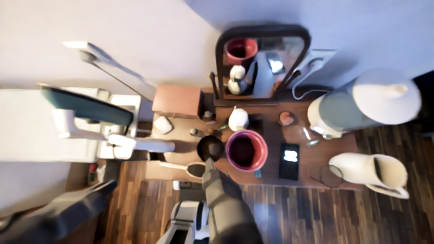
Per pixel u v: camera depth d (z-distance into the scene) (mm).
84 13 318
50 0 292
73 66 533
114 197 1355
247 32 268
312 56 411
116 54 455
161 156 553
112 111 493
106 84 677
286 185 510
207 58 457
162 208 1315
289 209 1267
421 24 314
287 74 391
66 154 558
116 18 328
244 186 1323
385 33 340
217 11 302
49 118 598
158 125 561
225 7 293
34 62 517
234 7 292
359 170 394
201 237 955
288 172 510
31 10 316
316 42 375
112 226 1301
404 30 330
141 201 1336
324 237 1207
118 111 516
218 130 565
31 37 396
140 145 352
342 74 519
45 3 299
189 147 556
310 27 332
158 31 359
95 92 608
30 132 588
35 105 615
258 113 573
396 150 1330
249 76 400
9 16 333
